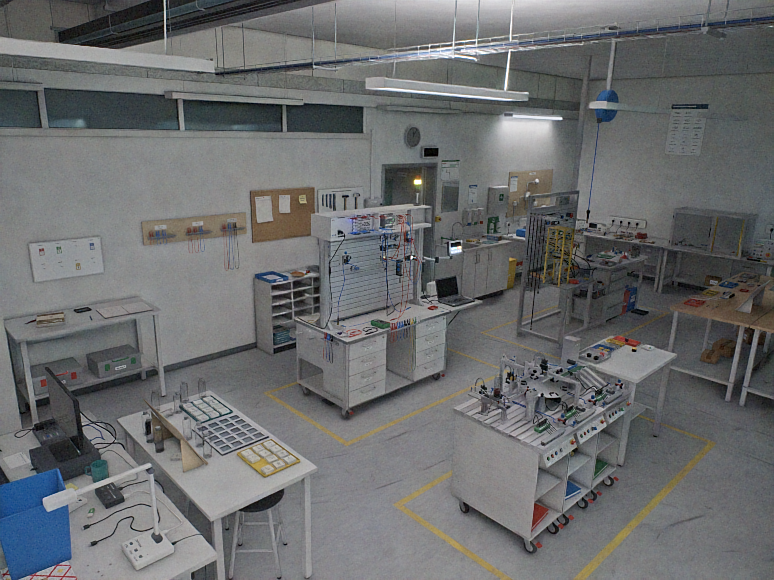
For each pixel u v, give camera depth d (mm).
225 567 3492
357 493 4231
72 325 4952
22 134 4829
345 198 7380
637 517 4044
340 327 5296
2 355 4613
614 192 10879
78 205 5261
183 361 6321
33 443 3389
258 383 5990
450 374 6331
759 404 5807
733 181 9398
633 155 10500
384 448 4835
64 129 5052
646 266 10679
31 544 2368
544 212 7367
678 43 6276
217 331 6545
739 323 5618
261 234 6656
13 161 4841
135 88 5355
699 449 4944
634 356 4848
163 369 5581
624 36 2913
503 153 9570
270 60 6263
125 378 5906
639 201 10566
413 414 5422
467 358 6788
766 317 5795
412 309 5958
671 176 10084
